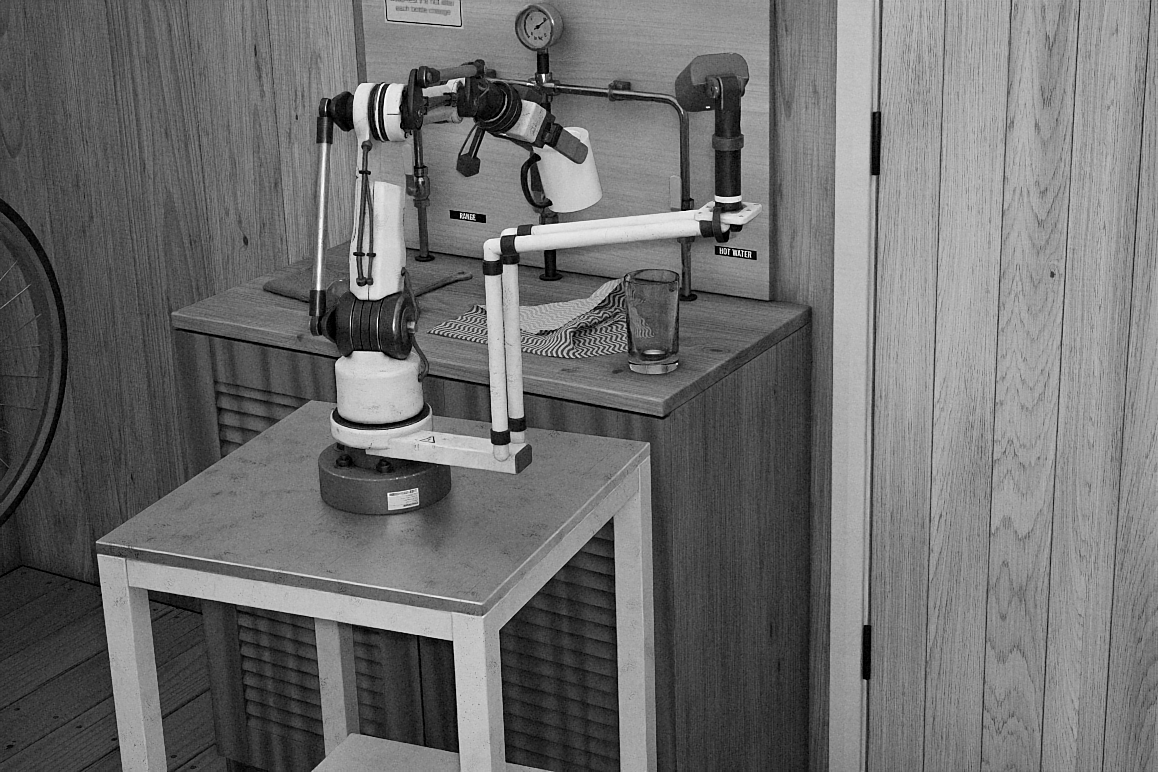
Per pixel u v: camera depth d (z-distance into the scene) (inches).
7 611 157.80
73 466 158.83
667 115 120.58
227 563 91.59
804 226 119.27
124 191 146.96
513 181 127.77
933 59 112.11
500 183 128.33
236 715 130.63
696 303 121.16
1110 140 108.37
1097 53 107.32
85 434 156.99
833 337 119.91
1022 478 117.03
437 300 123.26
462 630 87.72
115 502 157.59
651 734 108.52
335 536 93.88
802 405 121.13
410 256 132.26
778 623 122.99
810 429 122.66
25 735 139.69
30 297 155.49
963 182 113.38
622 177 123.51
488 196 129.12
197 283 146.00
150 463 154.23
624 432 108.01
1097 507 115.17
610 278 126.40
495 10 124.60
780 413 118.66
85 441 157.24
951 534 120.54
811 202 118.56
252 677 129.17
